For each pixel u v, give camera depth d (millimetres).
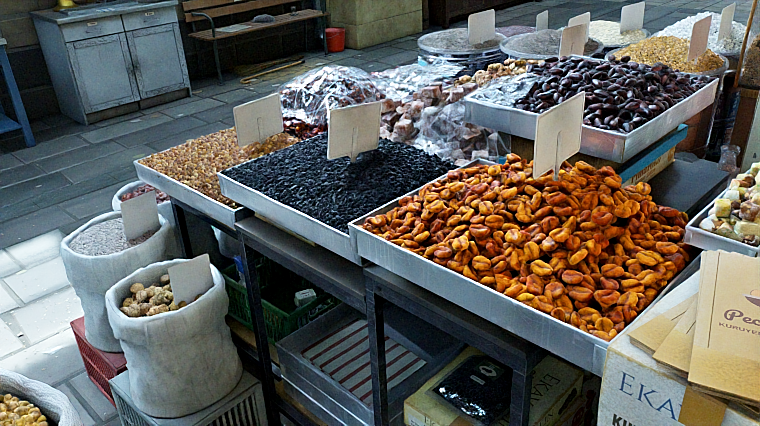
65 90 5175
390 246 1263
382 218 1329
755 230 1070
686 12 8089
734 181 1189
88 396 2405
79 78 4971
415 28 7627
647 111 1480
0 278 3171
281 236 1755
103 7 5011
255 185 1717
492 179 1369
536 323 1059
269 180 1705
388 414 1808
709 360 780
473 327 1249
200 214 2191
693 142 2373
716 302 883
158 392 1876
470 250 1180
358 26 6958
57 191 4055
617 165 1592
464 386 1573
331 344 2108
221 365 1956
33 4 5081
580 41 2304
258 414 2078
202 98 5710
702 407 782
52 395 709
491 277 1128
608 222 1149
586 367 1017
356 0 6823
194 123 5108
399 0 7288
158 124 5132
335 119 1594
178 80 5578
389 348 2080
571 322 1046
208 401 1939
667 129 1565
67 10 4937
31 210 3828
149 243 2102
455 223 1268
